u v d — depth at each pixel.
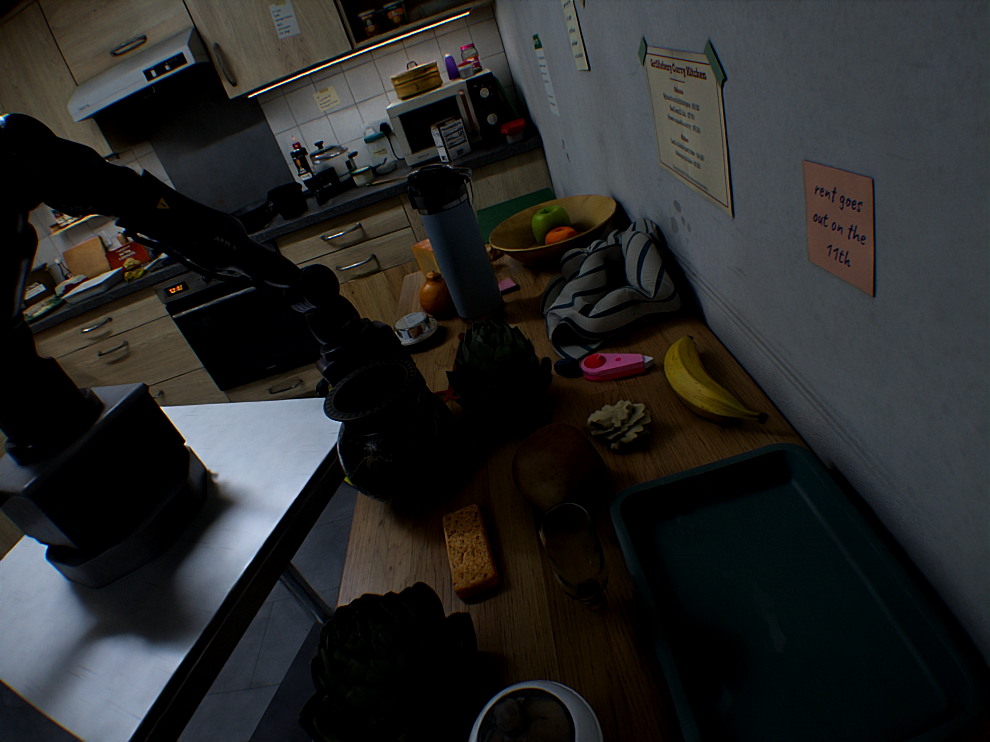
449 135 2.081
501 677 0.392
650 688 0.353
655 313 0.732
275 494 0.696
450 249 0.805
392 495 0.535
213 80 2.344
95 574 0.624
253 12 1.955
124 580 0.636
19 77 1.961
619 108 0.791
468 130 2.186
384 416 0.516
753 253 0.487
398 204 2.145
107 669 0.519
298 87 2.396
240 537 0.644
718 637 0.363
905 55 0.229
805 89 0.323
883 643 0.320
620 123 0.814
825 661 0.325
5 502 0.607
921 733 0.253
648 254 0.727
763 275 0.480
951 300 0.253
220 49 2.012
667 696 0.345
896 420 0.332
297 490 0.689
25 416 0.583
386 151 2.312
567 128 1.336
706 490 0.463
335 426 0.791
